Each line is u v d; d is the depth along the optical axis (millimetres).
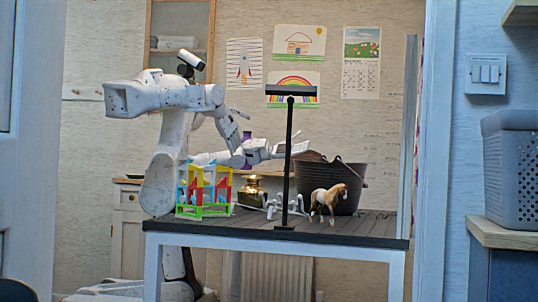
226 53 3910
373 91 3738
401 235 2135
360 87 3753
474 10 1468
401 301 2132
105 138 4048
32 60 1599
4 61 1503
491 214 1292
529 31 1445
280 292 3725
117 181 3707
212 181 2559
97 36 4070
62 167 4100
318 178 2858
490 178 1295
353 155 3755
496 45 1458
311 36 3812
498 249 1098
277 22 3854
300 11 3829
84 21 4089
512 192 1131
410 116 2128
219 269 3894
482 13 1465
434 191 1460
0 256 1532
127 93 2353
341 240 2163
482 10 1465
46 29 1650
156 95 2360
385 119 3724
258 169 3860
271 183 3844
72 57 4100
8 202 1535
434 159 1462
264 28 3868
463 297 1462
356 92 3757
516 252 1091
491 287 1098
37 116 1630
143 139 4000
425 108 1525
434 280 1457
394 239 2129
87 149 4070
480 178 1459
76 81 4092
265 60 3864
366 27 3752
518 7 1272
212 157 3064
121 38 4040
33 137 1617
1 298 1031
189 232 2264
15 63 1550
